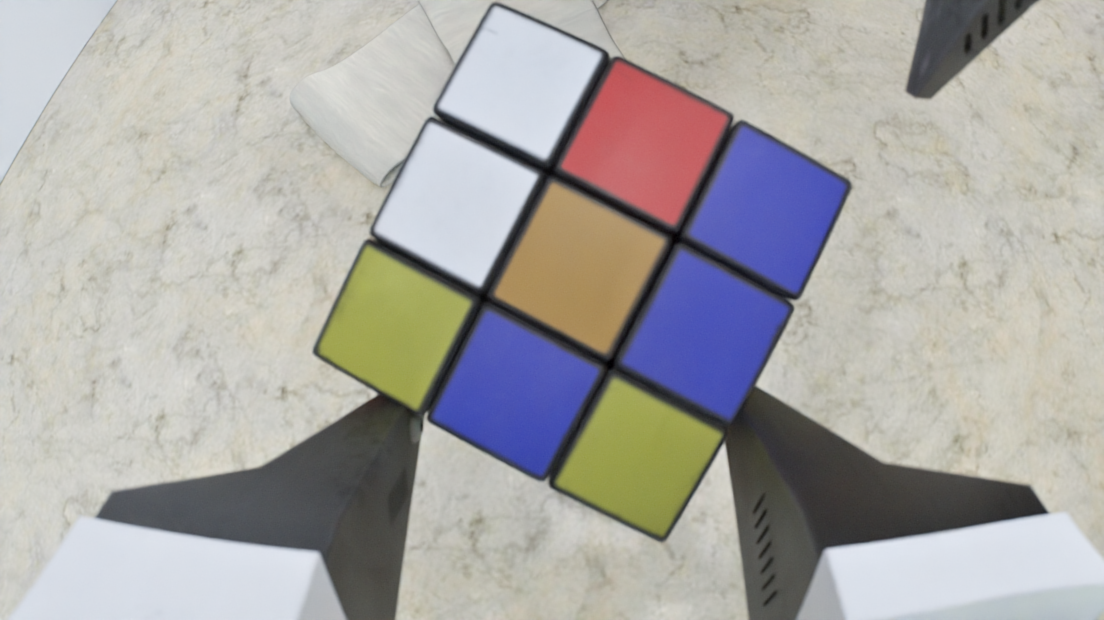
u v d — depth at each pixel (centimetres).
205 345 30.7
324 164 33.4
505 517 27.0
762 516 9.6
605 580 25.8
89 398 30.4
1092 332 26.7
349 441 10.4
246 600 6.7
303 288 31.2
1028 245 28.6
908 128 31.3
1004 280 28.2
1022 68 32.1
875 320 28.2
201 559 7.1
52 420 30.2
